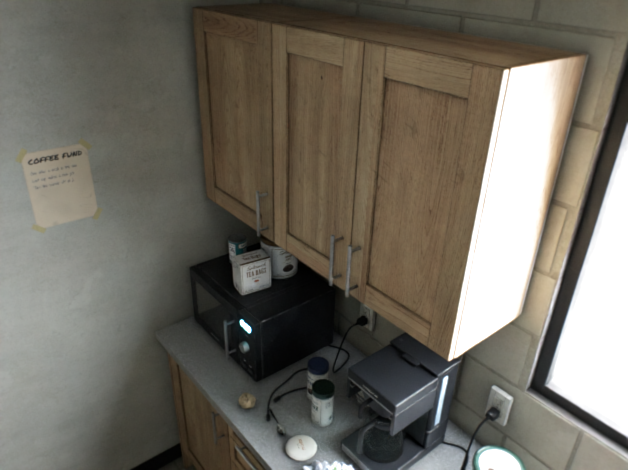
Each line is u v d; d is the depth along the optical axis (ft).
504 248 4.237
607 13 3.713
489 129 3.476
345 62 4.339
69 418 7.453
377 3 5.310
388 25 4.954
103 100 6.046
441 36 4.421
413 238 4.352
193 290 7.394
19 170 5.771
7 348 6.474
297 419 6.192
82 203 6.359
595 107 3.963
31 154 5.781
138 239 7.037
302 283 6.975
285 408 6.334
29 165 5.812
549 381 5.212
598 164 4.159
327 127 4.797
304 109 4.982
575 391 5.103
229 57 5.740
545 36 4.097
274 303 6.571
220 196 6.814
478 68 3.409
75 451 7.745
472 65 3.437
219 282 6.945
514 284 4.641
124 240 6.912
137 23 5.949
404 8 5.071
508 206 4.000
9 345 6.476
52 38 5.472
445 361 5.336
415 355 5.405
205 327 7.446
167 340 7.357
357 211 4.768
